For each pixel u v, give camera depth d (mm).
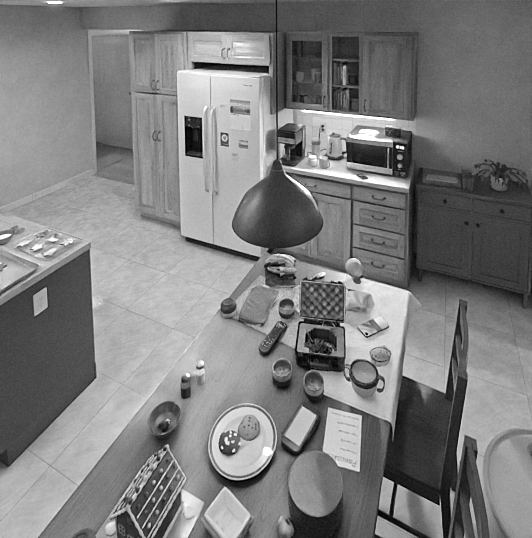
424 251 3158
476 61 3279
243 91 3320
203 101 3501
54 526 1103
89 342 2288
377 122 3654
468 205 2996
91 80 5371
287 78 3653
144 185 4096
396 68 3235
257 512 1135
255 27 4128
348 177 3161
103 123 6712
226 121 3414
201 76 3491
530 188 3169
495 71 3226
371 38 3301
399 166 3123
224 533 1072
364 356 1661
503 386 2288
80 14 5195
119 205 4527
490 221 2940
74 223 4127
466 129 3349
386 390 1508
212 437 1321
